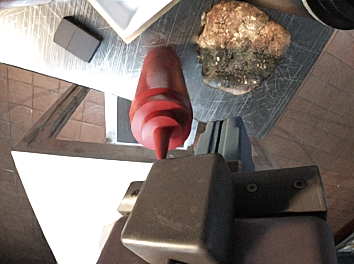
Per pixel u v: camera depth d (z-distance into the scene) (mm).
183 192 68
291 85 338
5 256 2322
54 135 463
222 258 58
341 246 2295
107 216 481
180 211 63
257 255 62
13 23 250
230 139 120
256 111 361
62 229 502
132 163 396
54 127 459
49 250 2229
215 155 74
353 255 2669
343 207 2232
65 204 448
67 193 429
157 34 280
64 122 516
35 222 1915
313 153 1684
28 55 277
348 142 1657
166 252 58
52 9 249
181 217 61
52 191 423
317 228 61
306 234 61
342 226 2503
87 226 500
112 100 1124
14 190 1652
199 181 68
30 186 411
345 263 2488
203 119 361
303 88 1343
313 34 293
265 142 1572
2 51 268
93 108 1302
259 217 74
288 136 1559
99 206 459
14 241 2107
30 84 1177
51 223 486
